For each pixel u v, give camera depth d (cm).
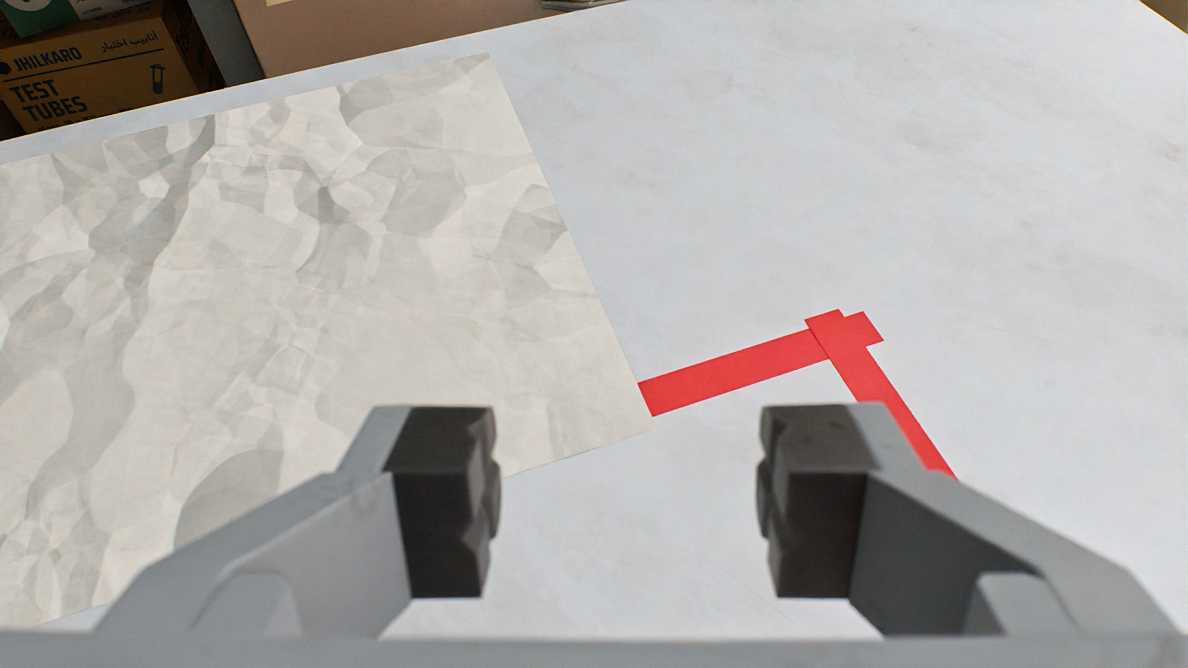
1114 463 30.7
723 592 28.1
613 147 43.4
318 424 32.8
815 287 36.8
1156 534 28.9
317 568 7.4
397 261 38.4
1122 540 28.8
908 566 7.7
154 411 33.4
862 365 33.9
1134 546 28.6
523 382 33.8
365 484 7.8
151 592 6.2
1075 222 39.0
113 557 29.3
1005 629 5.7
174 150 44.3
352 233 39.7
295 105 46.5
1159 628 5.7
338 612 7.7
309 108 46.3
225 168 43.2
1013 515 7.1
